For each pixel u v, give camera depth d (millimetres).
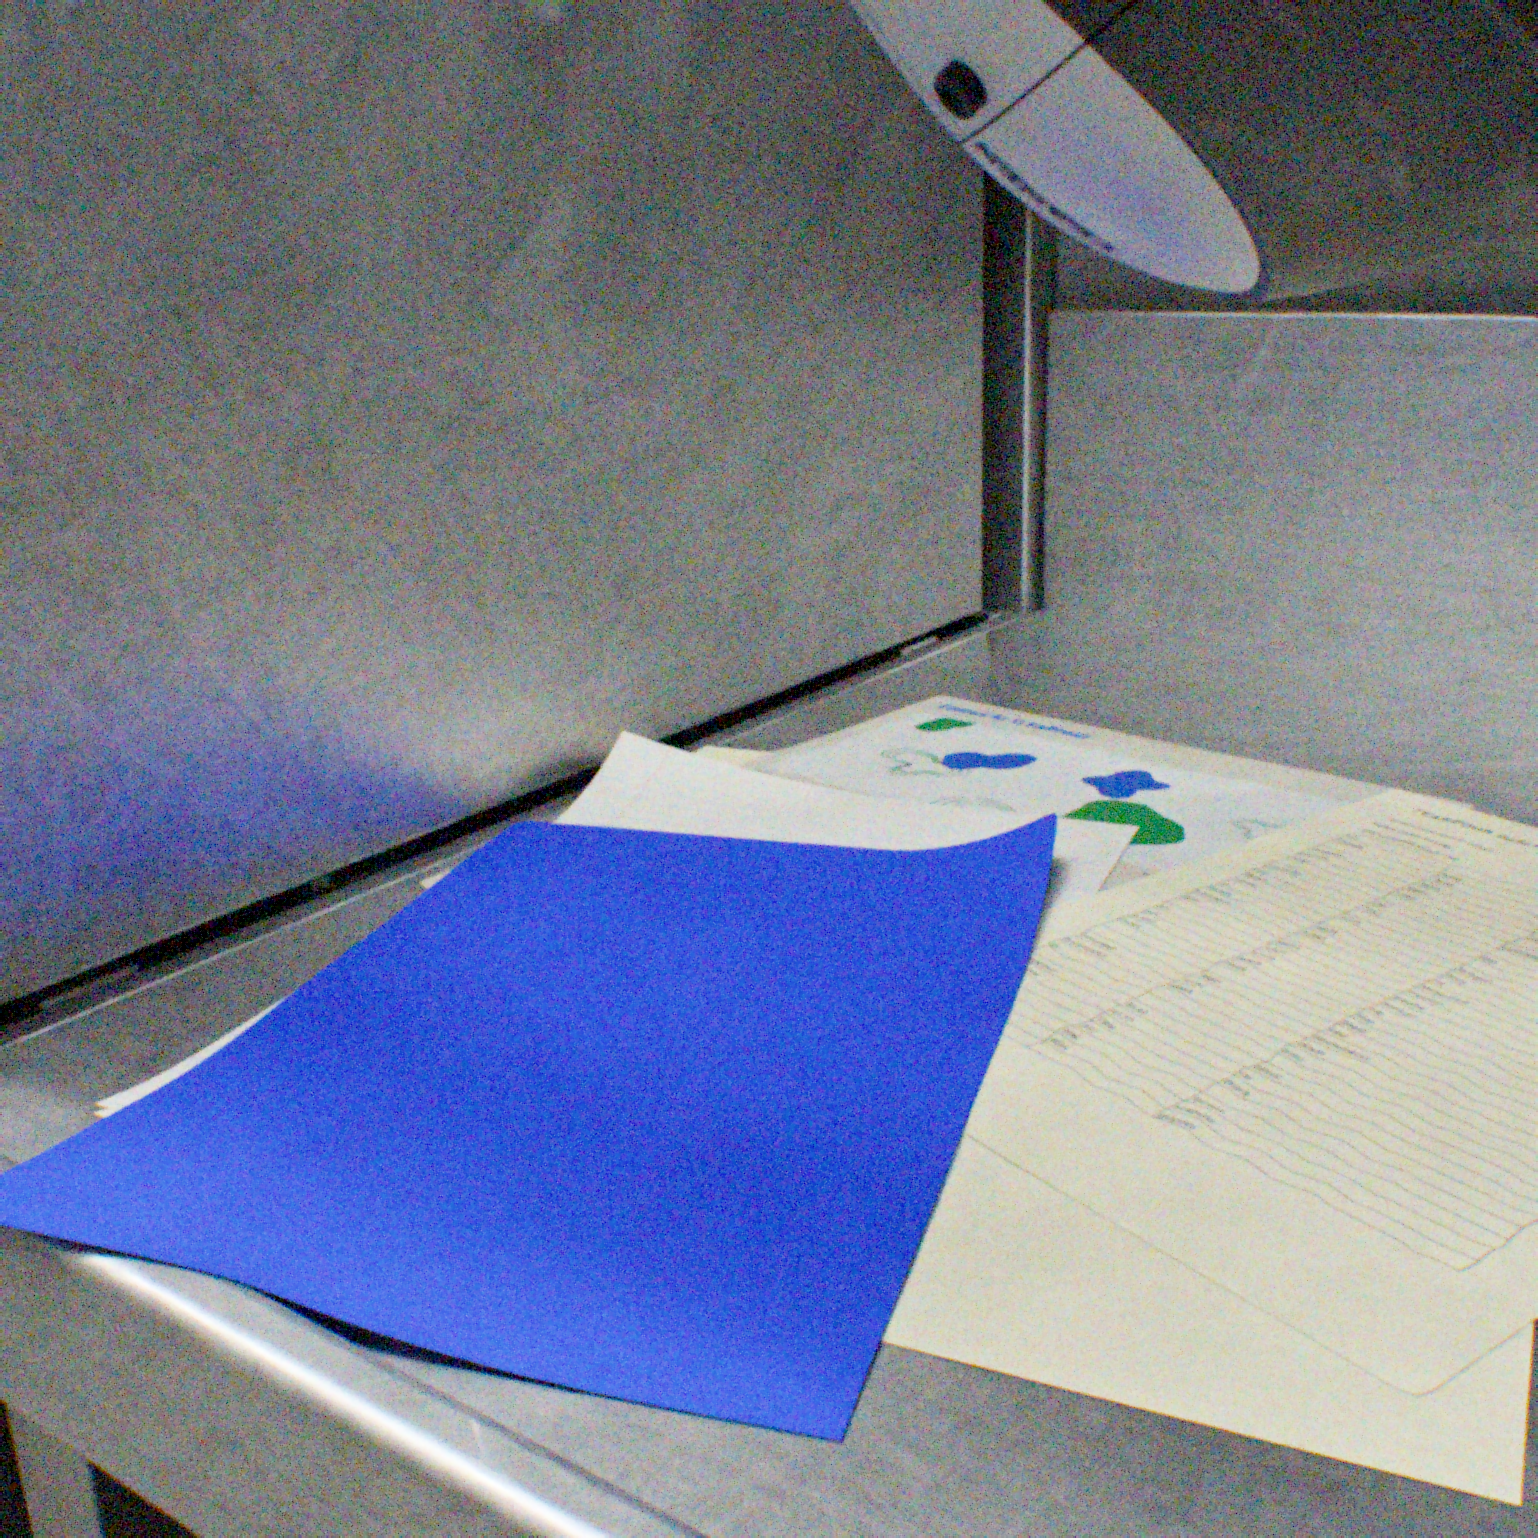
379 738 609
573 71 632
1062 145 190
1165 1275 370
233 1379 342
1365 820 621
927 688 815
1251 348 850
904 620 878
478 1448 309
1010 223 898
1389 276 823
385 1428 317
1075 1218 391
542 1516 294
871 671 855
